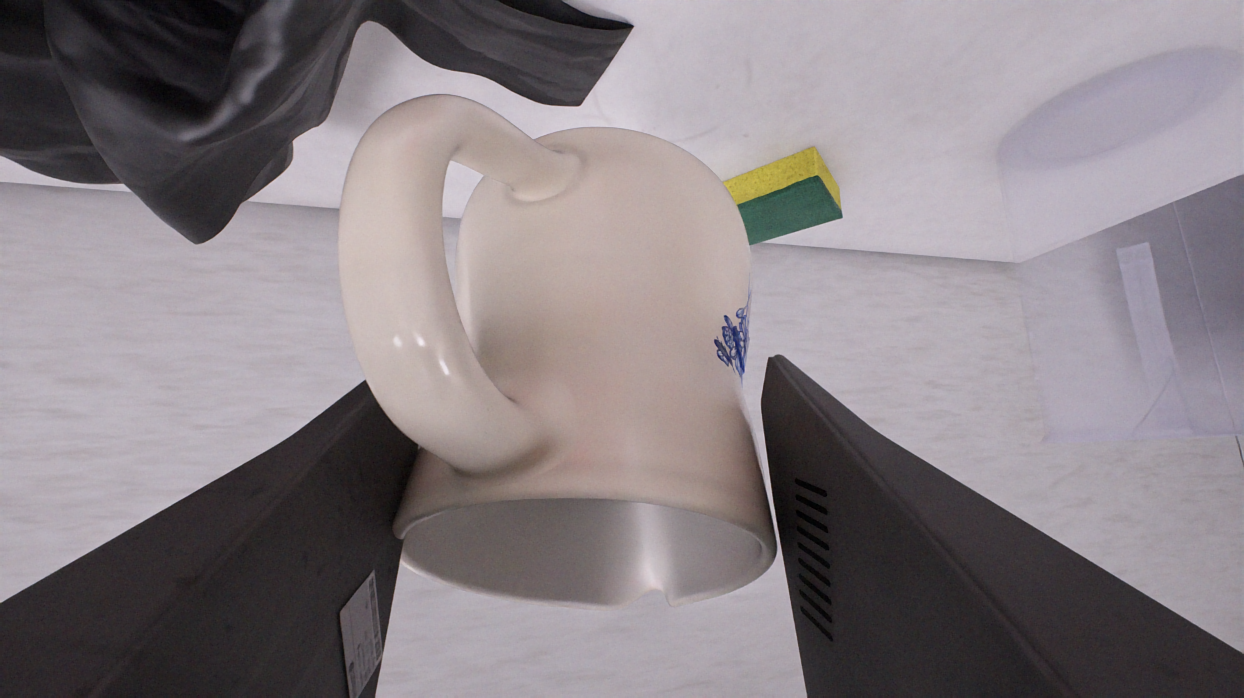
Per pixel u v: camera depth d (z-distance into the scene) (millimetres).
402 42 199
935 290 458
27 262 291
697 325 100
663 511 135
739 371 111
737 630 351
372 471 74
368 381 56
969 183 332
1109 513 456
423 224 54
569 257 98
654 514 137
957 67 231
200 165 164
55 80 154
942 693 51
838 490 70
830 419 74
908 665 56
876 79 236
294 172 292
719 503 73
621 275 97
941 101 253
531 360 85
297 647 58
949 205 362
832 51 219
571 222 101
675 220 106
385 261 52
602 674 324
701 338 98
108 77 135
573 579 125
